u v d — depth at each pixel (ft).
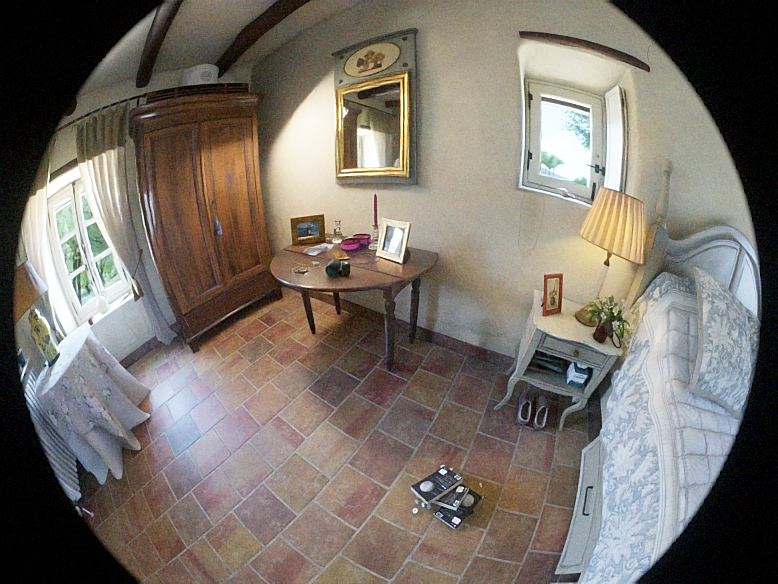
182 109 2.515
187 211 3.981
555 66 1.834
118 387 2.559
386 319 4.231
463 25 1.815
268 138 5.491
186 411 3.451
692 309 1.194
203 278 4.956
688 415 0.643
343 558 1.732
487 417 3.836
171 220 3.667
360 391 4.500
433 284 5.019
